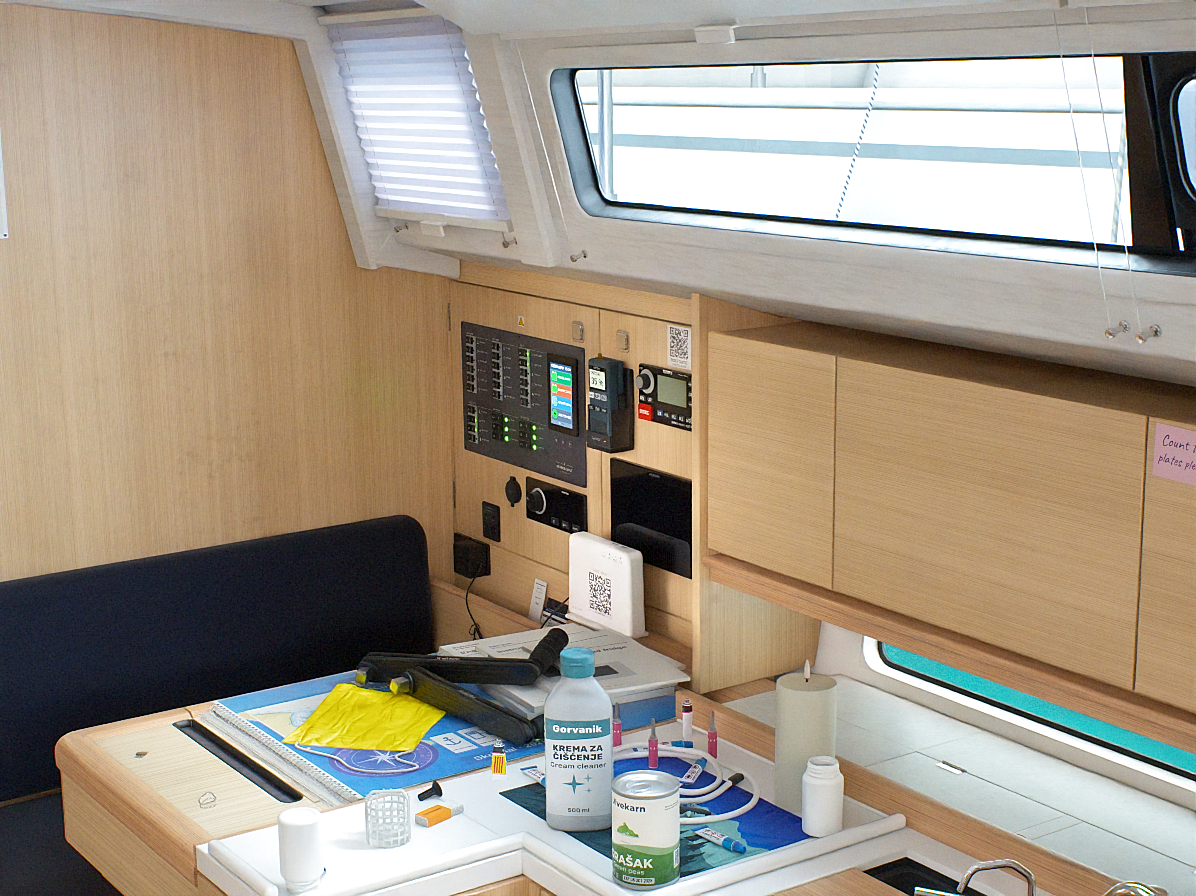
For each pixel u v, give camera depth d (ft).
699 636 8.986
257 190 10.596
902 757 8.197
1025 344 6.968
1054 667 7.304
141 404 10.422
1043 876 6.961
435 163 9.857
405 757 8.371
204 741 8.855
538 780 7.984
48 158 9.918
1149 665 6.853
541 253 9.231
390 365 11.245
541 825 7.588
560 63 8.494
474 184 9.602
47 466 10.184
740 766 8.166
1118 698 6.962
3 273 9.885
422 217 10.180
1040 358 7.520
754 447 8.538
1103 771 7.990
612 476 10.118
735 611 9.082
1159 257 5.996
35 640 10.040
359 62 10.199
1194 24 5.403
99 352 10.242
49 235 9.987
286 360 10.864
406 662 9.205
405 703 9.023
